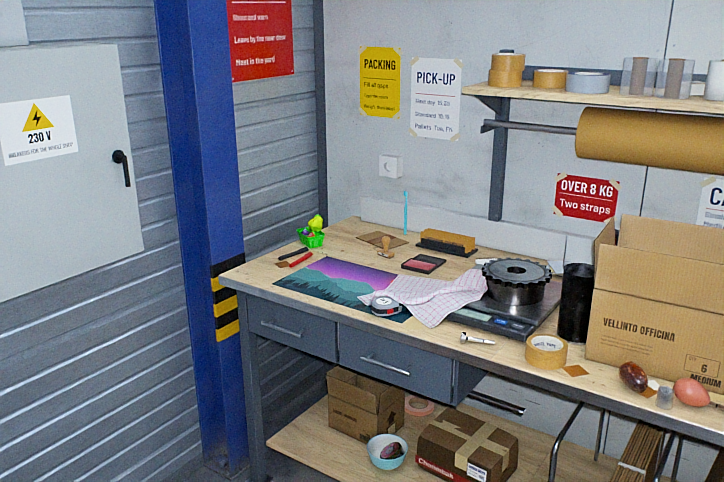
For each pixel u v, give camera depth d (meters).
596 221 2.238
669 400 1.462
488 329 1.800
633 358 1.609
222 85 2.114
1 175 1.596
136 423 2.303
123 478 2.303
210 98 2.083
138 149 2.089
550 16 2.127
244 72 2.394
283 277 2.190
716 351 1.500
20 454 1.949
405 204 2.545
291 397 3.061
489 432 2.326
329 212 2.919
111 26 1.921
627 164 2.125
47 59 1.634
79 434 2.111
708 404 1.484
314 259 2.343
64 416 2.051
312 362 3.160
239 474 2.584
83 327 2.061
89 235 1.832
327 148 2.818
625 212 2.173
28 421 1.950
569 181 2.247
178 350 2.404
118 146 1.853
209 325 2.471
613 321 1.608
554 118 2.217
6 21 1.626
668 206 2.090
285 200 2.750
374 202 2.689
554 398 2.537
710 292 1.463
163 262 2.261
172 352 2.379
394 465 2.309
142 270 2.192
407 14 2.416
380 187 2.718
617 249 1.537
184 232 2.298
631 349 1.605
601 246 1.556
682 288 1.493
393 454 2.320
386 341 1.897
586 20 2.068
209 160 2.132
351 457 2.414
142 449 2.350
